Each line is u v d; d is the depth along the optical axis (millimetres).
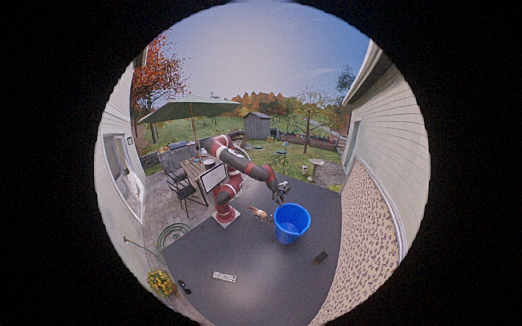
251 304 239
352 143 3040
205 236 668
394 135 608
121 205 530
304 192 1229
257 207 1020
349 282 173
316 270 417
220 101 1243
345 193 959
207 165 597
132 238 439
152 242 784
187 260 437
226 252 572
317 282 333
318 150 5806
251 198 1148
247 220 866
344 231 606
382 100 762
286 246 629
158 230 1040
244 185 2525
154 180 2468
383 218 234
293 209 743
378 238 203
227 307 195
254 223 838
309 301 217
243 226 804
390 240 119
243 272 447
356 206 589
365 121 1699
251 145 6608
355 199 652
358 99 2086
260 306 227
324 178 2784
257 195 1197
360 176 678
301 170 3070
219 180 722
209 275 385
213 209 1751
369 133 1488
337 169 3343
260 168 513
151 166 3612
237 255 561
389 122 697
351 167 950
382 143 957
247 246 634
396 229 108
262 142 7541
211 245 605
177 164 3277
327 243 593
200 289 268
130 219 644
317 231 716
